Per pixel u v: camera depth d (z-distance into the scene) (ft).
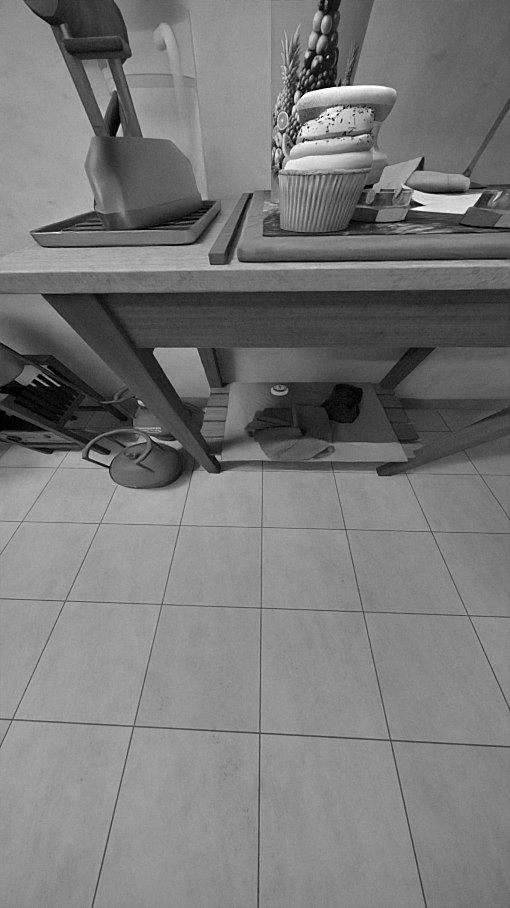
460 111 1.023
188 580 2.193
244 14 0.839
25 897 1.263
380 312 0.695
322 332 0.772
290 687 1.741
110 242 0.624
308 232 0.530
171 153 0.718
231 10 0.833
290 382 2.872
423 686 1.731
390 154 1.146
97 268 0.515
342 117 0.382
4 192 1.313
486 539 2.373
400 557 2.283
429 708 1.663
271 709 1.674
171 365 2.734
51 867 1.315
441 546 2.339
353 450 2.199
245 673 1.792
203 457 2.208
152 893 1.263
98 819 1.408
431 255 0.493
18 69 0.952
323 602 2.066
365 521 2.511
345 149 0.407
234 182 1.253
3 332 2.306
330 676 1.773
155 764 1.531
